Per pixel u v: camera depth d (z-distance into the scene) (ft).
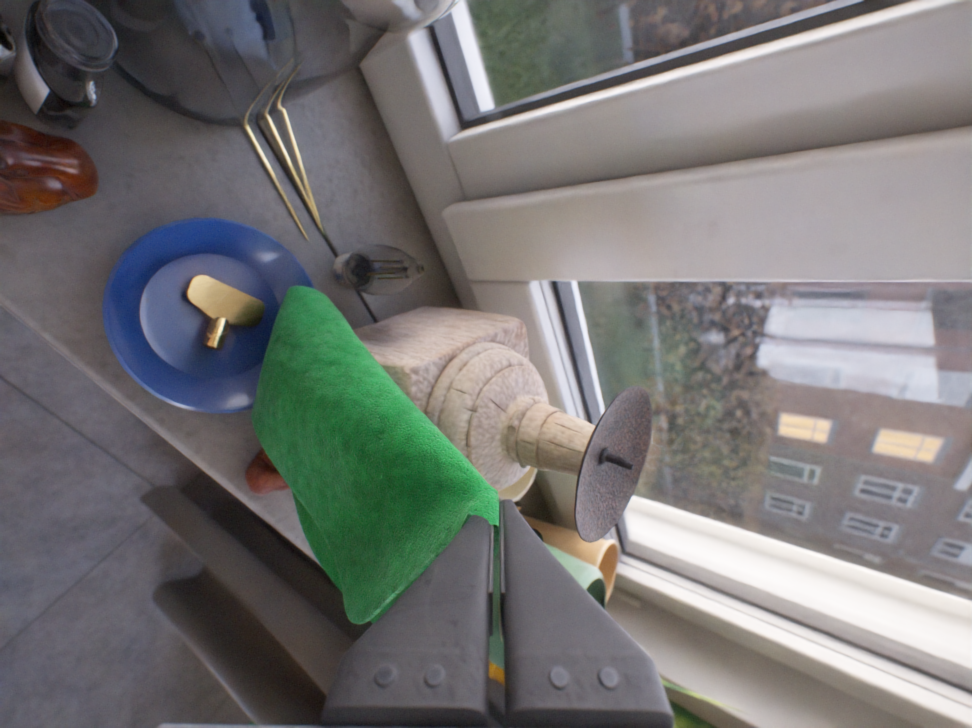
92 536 3.094
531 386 0.867
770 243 0.706
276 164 0.871
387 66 0.941
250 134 0.814
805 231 0.668
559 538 1.720
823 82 0.595
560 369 1.285
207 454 0.843
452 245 1.218
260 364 0.880
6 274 0.600
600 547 1.634
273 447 0.726
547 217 0.902
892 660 1.517
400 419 0.602
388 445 0.587
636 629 2.161
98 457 3.059
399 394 0.648
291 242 0.918
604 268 0.913
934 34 0.516
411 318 1.093
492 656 1.167
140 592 3.384
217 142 0.782
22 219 0.605
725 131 0.693
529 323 1.162
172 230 0.682
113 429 3.104
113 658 3.302
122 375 0.719
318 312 0.793
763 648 1.759
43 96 0.539
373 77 0.979
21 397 2.711
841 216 0.630
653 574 2.003
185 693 3.767
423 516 0.547
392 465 0.580
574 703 0.285
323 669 1.847
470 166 1.003
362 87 1.001
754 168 0.655
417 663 0.311
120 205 0.687
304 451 0.677
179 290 0.754
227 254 0.800
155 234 0.662
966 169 0.530
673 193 0.734
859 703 1.711
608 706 0.283
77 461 2.970
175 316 0.754
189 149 0.749
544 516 2.138
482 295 1.188
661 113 0.724
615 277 0.914
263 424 0.743
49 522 2.899
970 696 1.399
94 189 0.606
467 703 0.286
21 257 0.609
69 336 0.660
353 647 0.325
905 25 0.524
